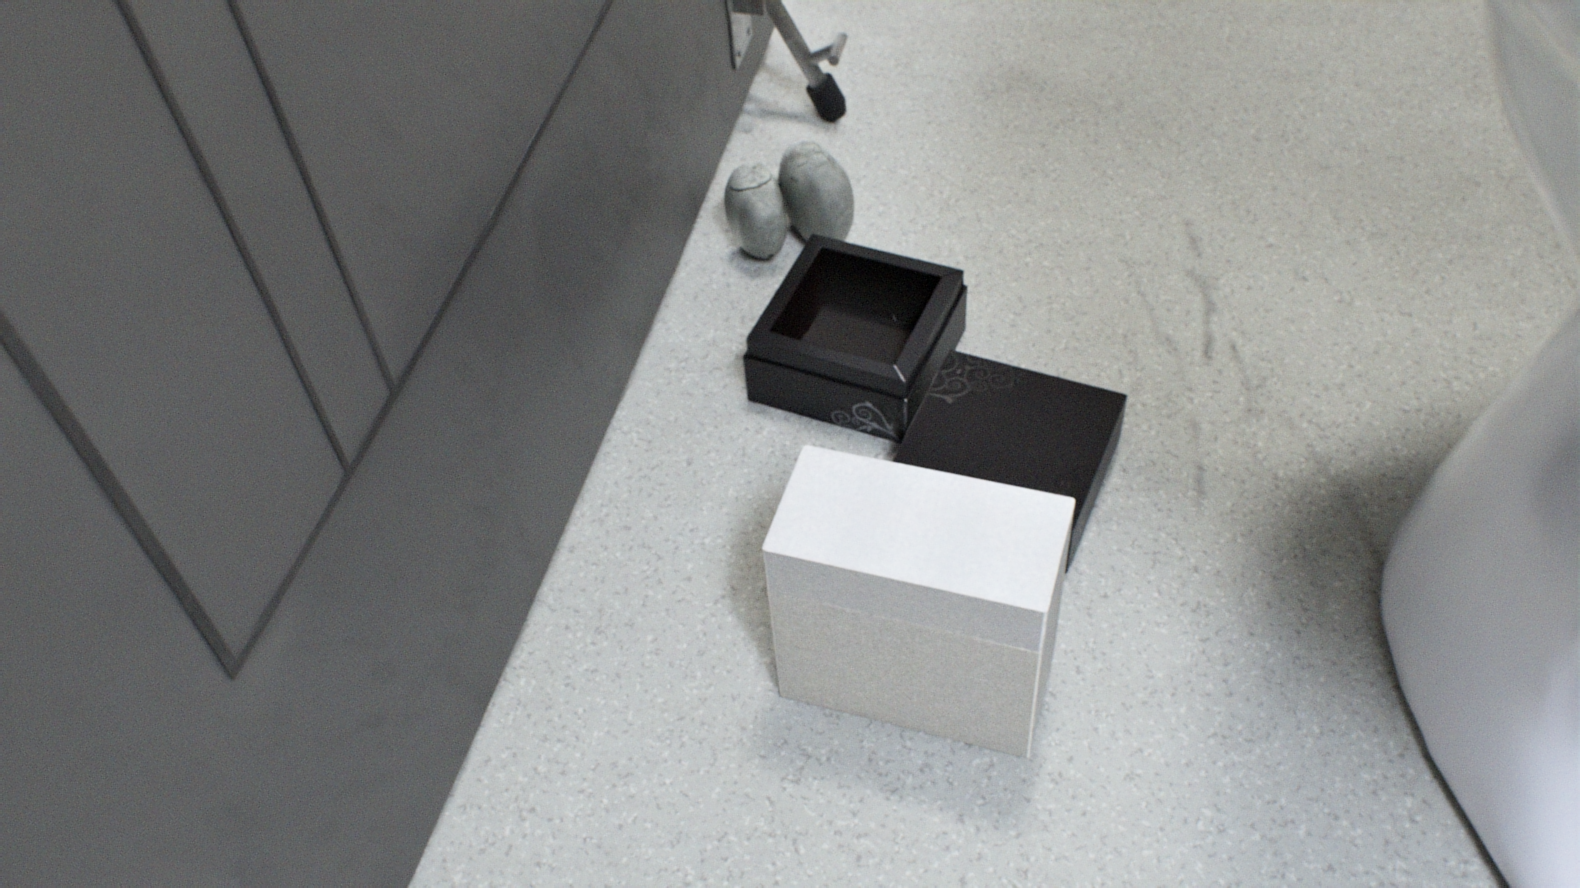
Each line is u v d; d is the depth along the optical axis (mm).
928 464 916
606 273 951
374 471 682
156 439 525
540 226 833
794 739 845
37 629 483
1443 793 804
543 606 916
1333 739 827
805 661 821
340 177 619
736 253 1121
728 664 880
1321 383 999
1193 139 1175
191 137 520
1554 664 700
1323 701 842
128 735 536
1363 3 1275
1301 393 994
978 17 1303
